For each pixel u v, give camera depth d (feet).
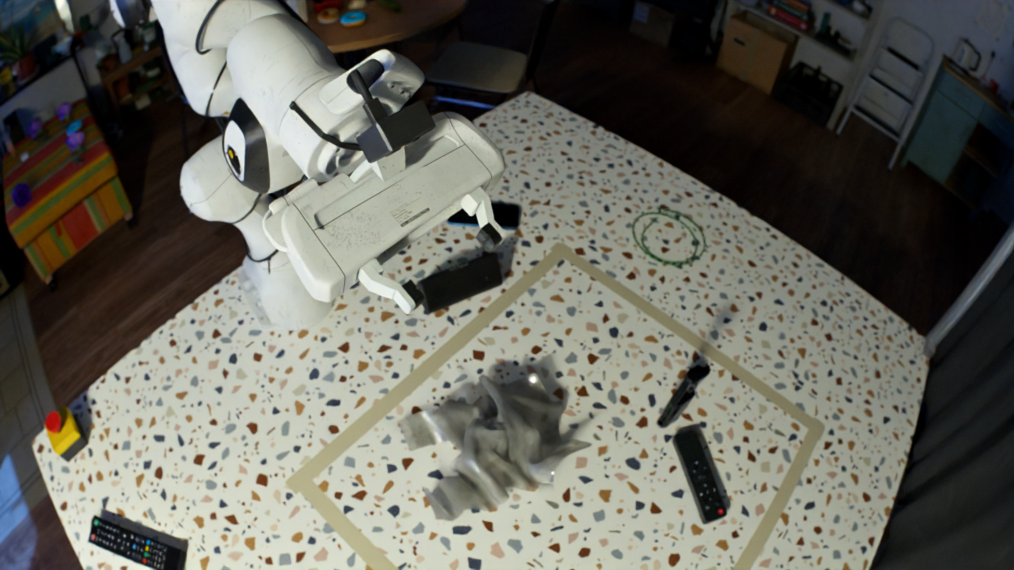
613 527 2.491
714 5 10.570
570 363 3.091
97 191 5.863
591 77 10.087
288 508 2.401
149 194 7.248
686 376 2.500
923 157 9.041
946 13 7.621
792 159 9.055
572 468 2.687
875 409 2.978
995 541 1.292
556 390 2.973
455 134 1.516
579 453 2.743
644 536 2.464
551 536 2.448
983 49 7.340
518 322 3.245
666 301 3.433
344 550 2.307
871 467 2.707
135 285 6.101
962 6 7.180
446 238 3.634
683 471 2.686
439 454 2.683
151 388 2.703
